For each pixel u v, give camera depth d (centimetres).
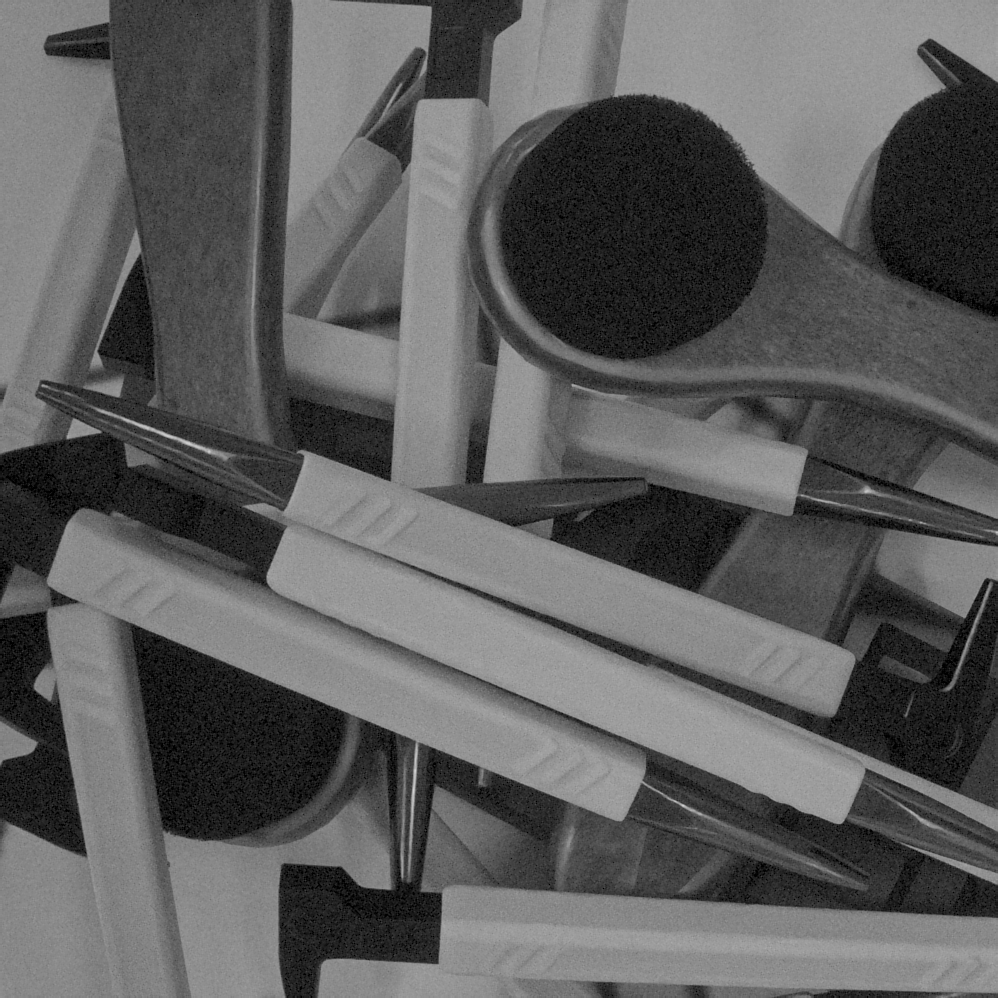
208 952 35.5
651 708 31.5
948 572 37.7
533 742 31.5
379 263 38.8
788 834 32.5
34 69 39.6
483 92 33.9
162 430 29.4
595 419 34.3
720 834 32.2
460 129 33.4
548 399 33.2
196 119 33.0
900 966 33.1
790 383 33.6
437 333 33.2
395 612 31.1
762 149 39.6
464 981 35.6
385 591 31.0
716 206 31.8
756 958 32.7
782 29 40.3
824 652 33.4
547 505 32.1
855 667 33.9
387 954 32.3
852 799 32.0
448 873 34.4
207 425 29.8
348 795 33.6
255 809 32.2
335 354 34.3
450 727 31.4
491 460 33.2
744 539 35.0
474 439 34.8
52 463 31.5
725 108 39.8
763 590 34.9
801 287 33.6
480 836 36.2
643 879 33.7
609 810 31.9
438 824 34.5
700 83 39.9
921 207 35.1
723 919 32.8
